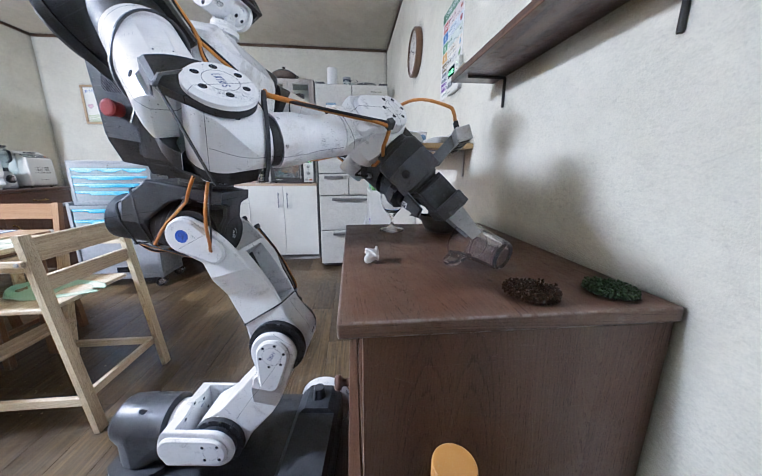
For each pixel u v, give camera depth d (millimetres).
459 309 351
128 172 2322
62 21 367
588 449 407
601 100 482
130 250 1356
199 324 1871
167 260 2540
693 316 356
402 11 2267
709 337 341
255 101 318
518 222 729
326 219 2863
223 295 2306
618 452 414
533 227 669
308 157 395
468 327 335
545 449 399
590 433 401
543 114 628
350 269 491
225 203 647
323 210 2840
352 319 326
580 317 347
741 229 311
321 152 408
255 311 700
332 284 2539
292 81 2872
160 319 1931
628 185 438
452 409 368
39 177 2612
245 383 747
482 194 927
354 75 3266
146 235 658
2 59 2657
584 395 385
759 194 297
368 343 335
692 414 359
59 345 1005
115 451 1026
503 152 795
